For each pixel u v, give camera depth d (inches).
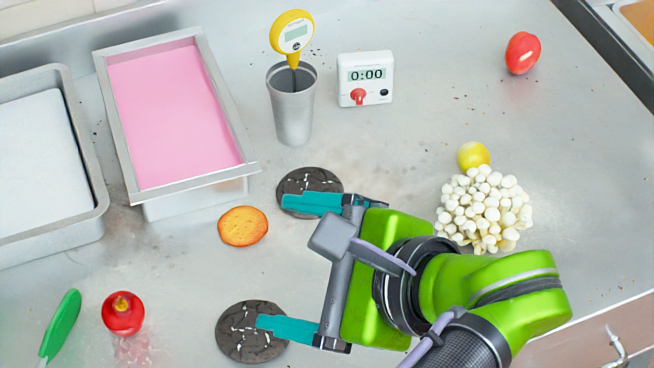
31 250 45.14
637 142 51.49
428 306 23.56
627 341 48.74
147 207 46.75
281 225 47.50
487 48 57.10
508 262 21.81
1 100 52.08
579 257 45.91
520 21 59.03
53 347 41.45
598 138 51.70
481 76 55.28
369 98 53.00
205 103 51.34
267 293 44.61
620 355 47.14
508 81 54.99
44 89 52.86
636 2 60.86
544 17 59.37
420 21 58.93
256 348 41.72
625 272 45.21
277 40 45.76
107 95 50.71
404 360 20.23
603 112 53.18
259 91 54.42
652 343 50.55
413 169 50.10
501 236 44.39
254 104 53.66
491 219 43.30
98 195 45.49
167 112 50.88
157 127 50.08
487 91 54.37
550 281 21.97
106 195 45.49
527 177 49.67
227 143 49.20
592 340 46.65
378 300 24.41
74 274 45.35
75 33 53.20
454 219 45.44
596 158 50.62
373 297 24.70
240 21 57.41
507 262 21.82
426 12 59.59
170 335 42.95
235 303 44.21
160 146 49.09
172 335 42.95
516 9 59.92
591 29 61.16
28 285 44.85
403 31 58.22
